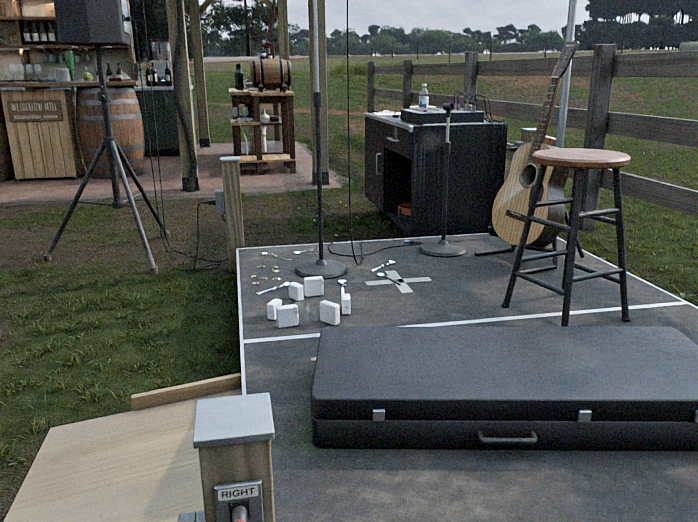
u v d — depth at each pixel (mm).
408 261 2993
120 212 4815
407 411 1471
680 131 3292
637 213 4549
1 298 2985
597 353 1681
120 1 3186
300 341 2118
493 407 1461
